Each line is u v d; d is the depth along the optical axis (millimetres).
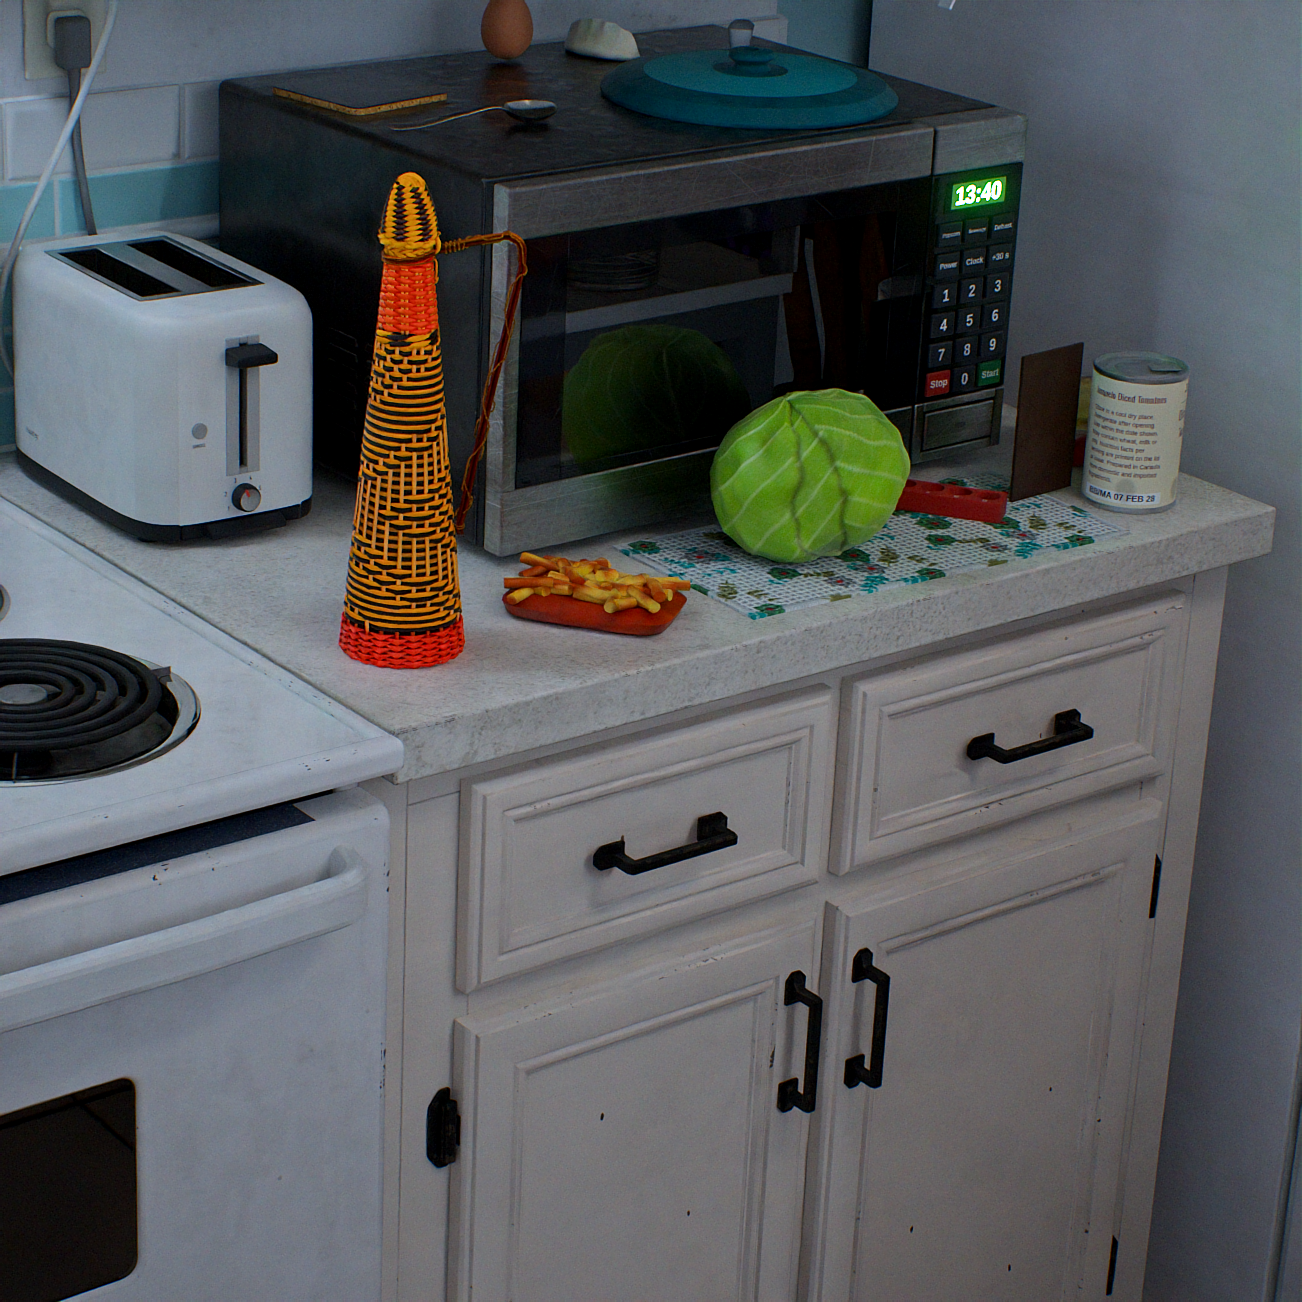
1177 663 2649
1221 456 2760
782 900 2472
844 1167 2587
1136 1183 2874
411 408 2171
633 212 2367
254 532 2459
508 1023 2312
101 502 2443
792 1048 2503
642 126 2484
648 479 2460
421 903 2246
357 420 2507
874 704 2434
